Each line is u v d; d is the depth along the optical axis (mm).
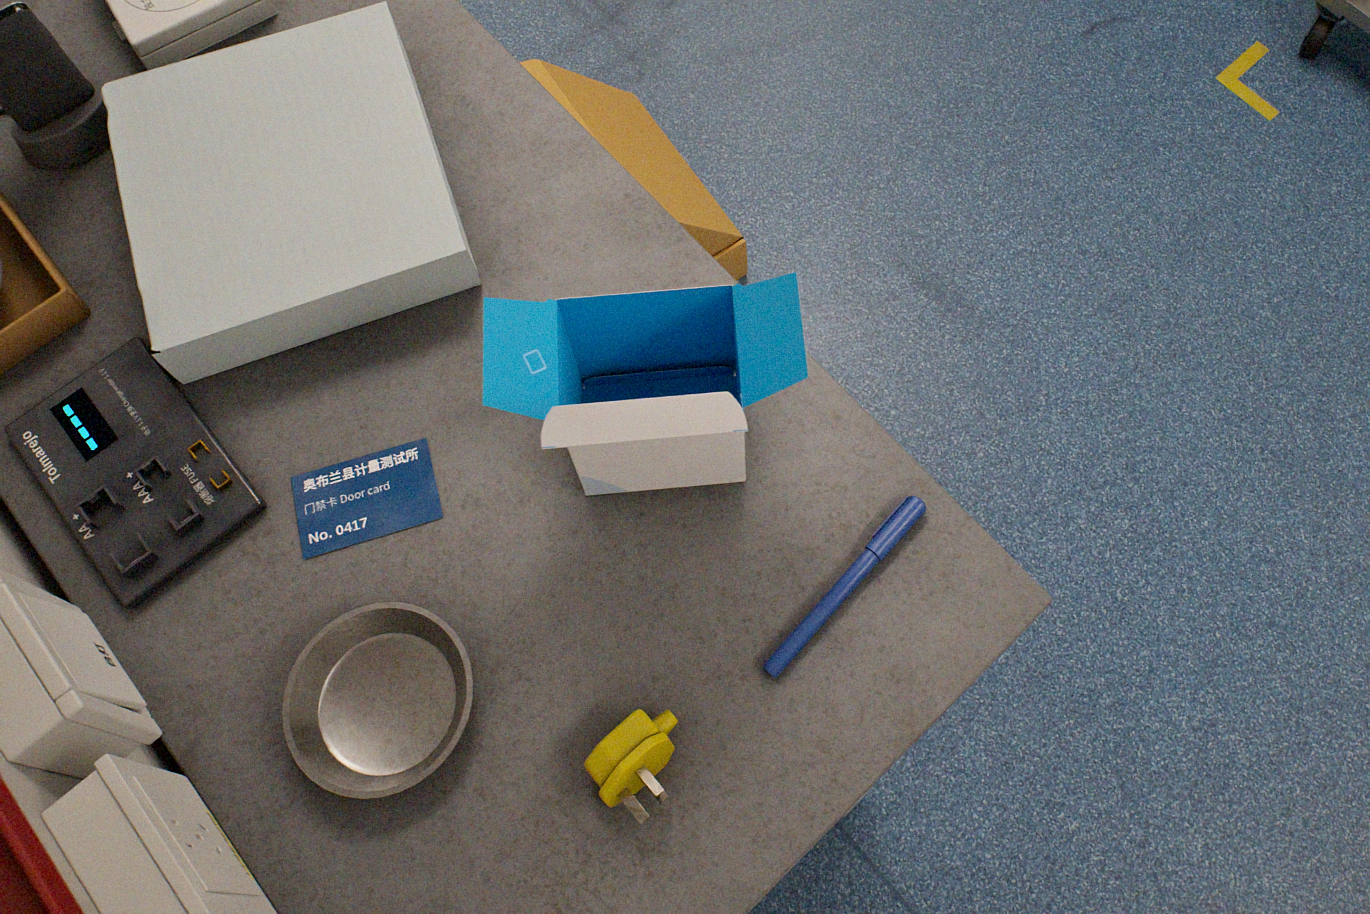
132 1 909
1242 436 1774
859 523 784
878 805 1555
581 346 771
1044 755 1583
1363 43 2078
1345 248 1908
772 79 2029
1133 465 1752
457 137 903
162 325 777
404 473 792
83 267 853
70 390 801
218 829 616
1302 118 2011
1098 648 1642
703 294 725
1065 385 1803
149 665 740
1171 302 1864
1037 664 1632
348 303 804
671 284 854
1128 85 2034
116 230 866
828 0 2101
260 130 841
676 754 723
